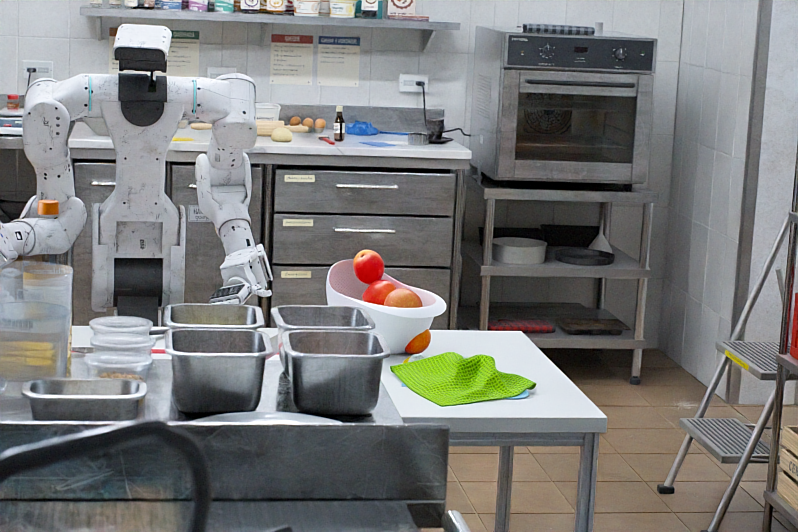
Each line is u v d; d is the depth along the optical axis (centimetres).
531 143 670.9
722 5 640.8
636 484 522.7
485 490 509.6
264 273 400.8
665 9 686.4
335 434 211.6
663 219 703.0
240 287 385.6
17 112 607.7
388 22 642.3
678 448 564.4
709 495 514.8
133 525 200.2
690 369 670.5
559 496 507.3
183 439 131.4
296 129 637.5
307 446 211.4
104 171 600.6
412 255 623.4
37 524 198.8
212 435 209.2
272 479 211.5
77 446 122.9
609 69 623.7
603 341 643.5
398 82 675.5
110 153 600.3
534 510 493.1
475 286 696.3
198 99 387.3
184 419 246.7
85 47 654.4
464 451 549.4
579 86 623.2
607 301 706.0
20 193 661.2
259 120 635.3
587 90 623.9
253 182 609.4
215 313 280.1
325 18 638.4
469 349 373.0
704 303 655.3
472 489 509.9
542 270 634.5
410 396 330.3
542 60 619.2
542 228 686.1
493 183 639.0
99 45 655.1
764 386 626.8
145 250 396.7
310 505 210.7
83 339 364.7
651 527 482.7
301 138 634.7
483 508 492.7
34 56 652.1
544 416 320.2
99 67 656.6
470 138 676.7
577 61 621.3
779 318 622.6
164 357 352.2
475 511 490.4
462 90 680.0
